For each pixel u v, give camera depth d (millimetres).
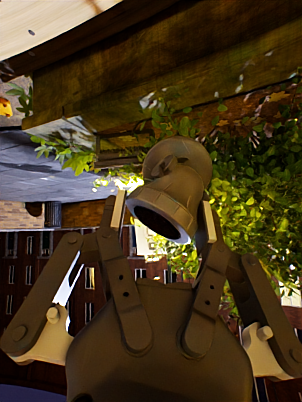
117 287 116
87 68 842
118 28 728
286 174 548
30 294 112
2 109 1951
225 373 106
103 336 106
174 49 700
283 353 115
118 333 108
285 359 114
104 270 128
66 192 5978
